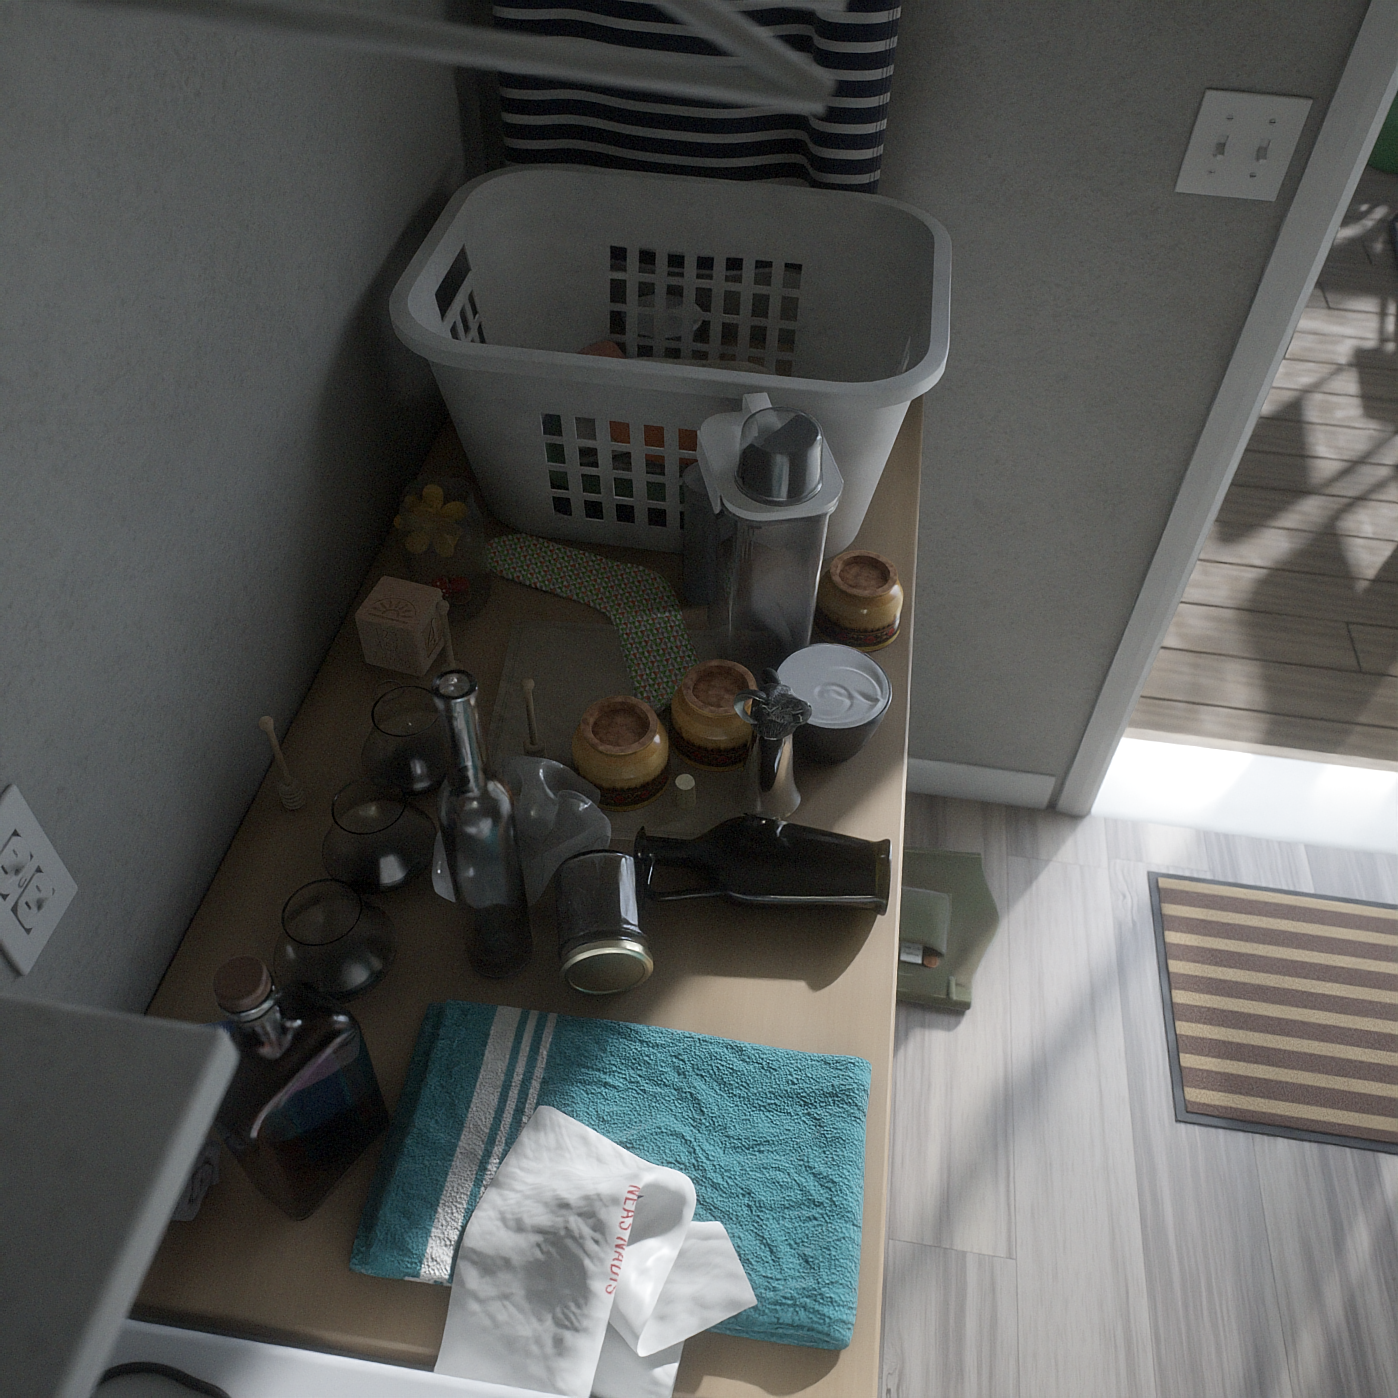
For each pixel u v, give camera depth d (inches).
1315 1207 69.94
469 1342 30.65
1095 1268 67.33
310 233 42.25
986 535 72.38
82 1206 14.54
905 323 53.75
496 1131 34.57
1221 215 57.03
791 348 64.10
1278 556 108.85
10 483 28.44
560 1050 36.19
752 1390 31.05
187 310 35.06
